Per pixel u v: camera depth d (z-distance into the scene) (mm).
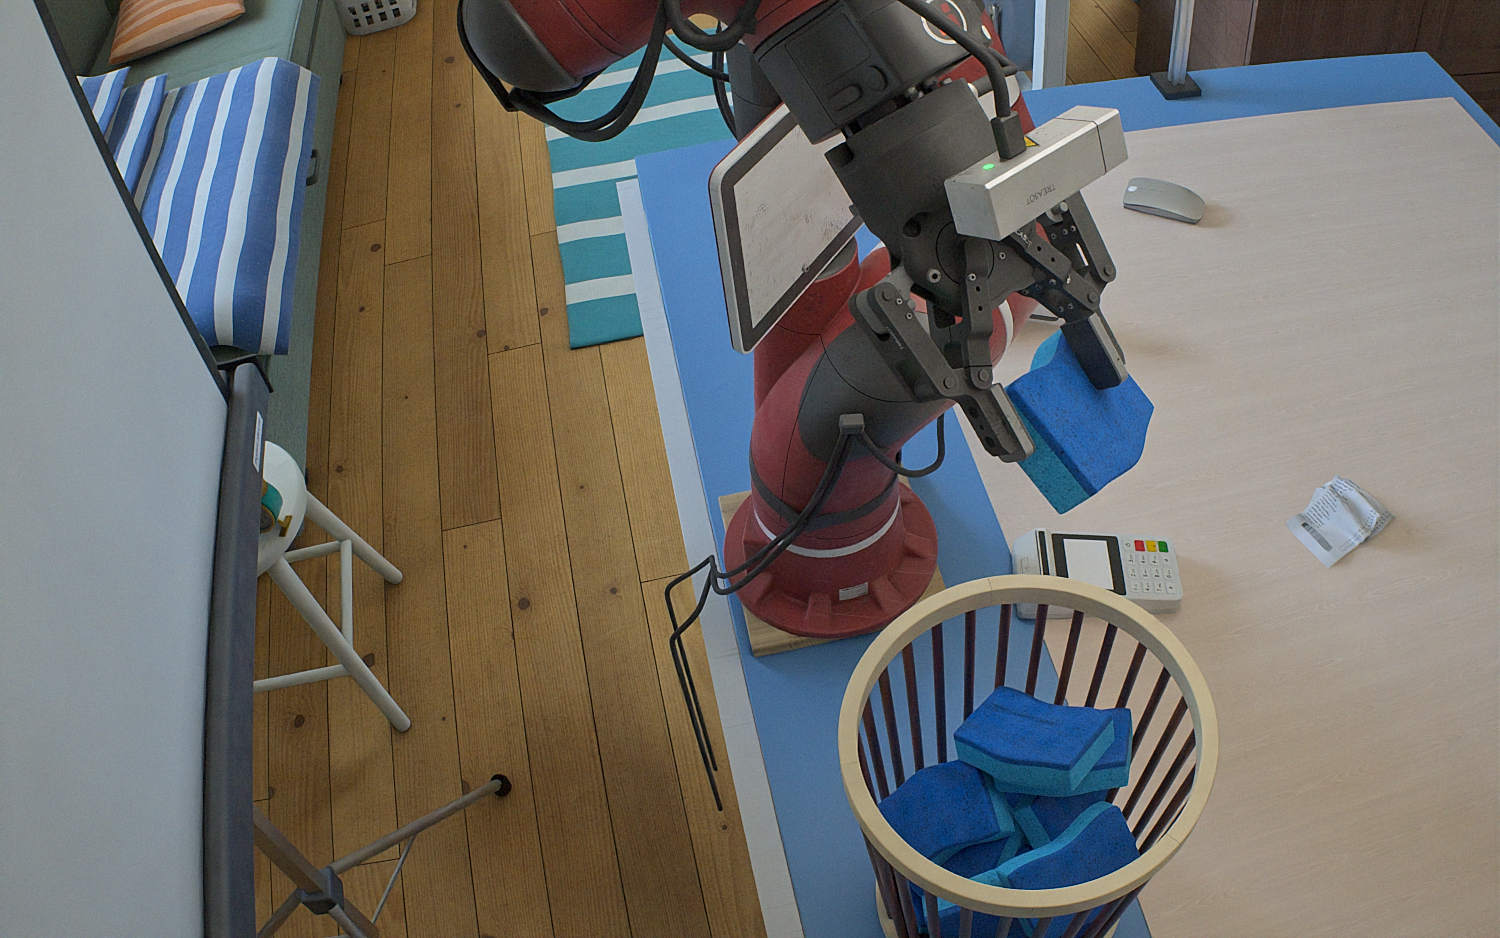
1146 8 3057
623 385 2627
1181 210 1562
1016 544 1233
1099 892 742
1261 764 1096
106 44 3082
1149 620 864
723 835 1981
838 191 922
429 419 2613
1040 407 589
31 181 1016
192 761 1160
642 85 564
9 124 975
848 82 539
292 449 2381
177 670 1181
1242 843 1049
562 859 1970
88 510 1050
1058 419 594
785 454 1047
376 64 3595
